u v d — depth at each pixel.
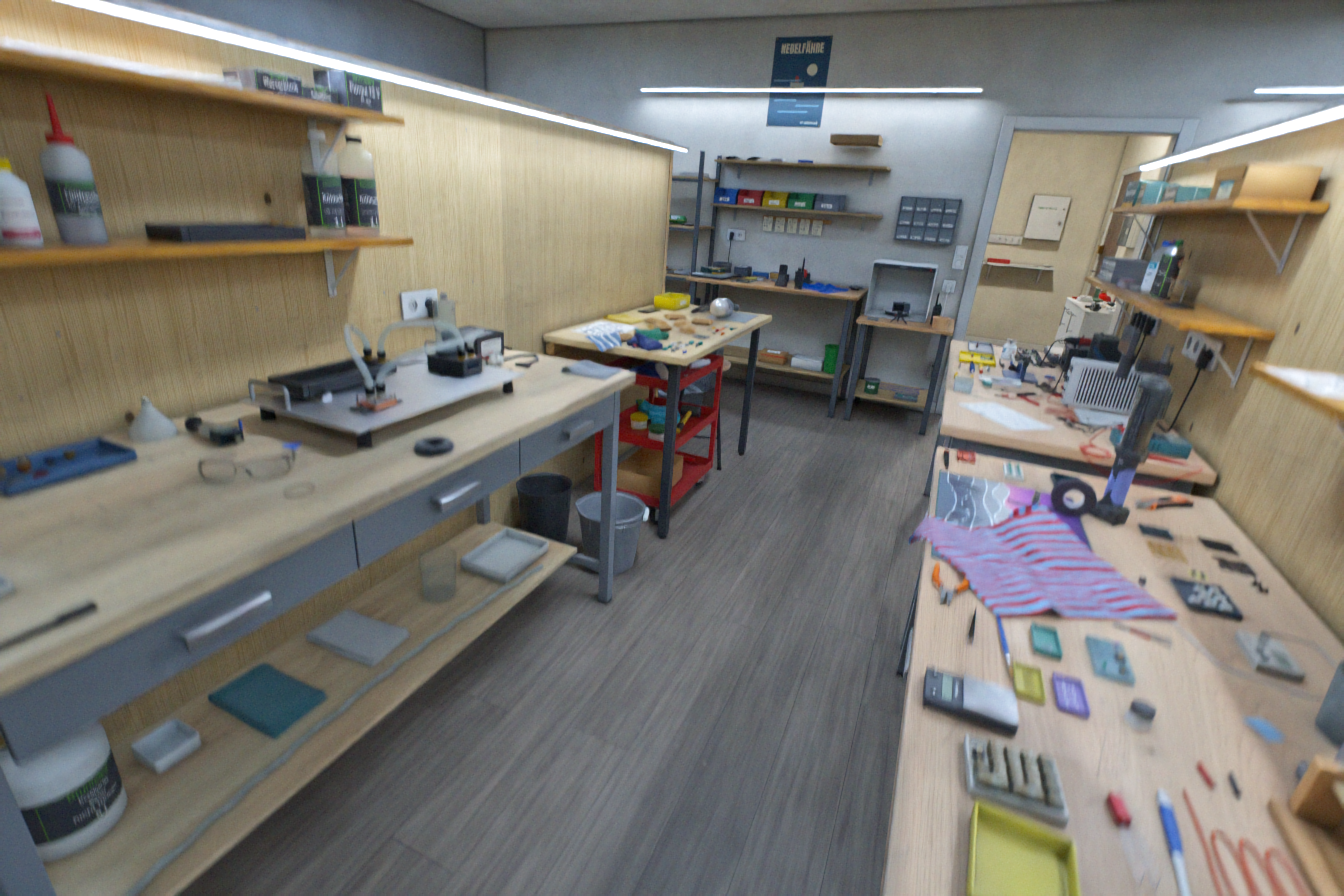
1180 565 1.315
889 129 4.505
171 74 1.317
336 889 1.361
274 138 1.537
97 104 1.218
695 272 4.860
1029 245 7.338
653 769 1.701
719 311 3.299
